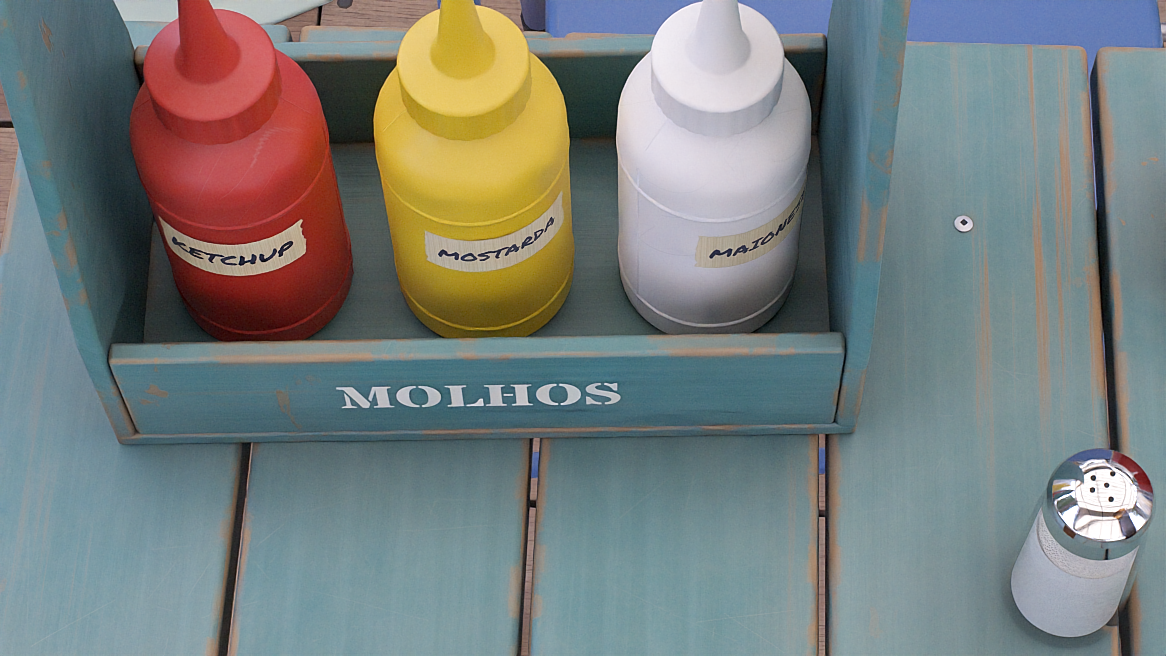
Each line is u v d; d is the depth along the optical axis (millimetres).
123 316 855
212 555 863
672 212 809
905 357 893
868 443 878
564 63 881
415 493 872
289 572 860
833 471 874
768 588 854
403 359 825
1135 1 1288
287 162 798
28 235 922
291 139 798
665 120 791
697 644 845
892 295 904
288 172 799
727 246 823
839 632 846
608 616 850
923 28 1283
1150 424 879
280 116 796
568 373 834
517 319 872
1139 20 1282
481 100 771
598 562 859
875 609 850
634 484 872
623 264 879
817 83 894
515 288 853
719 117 773
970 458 874
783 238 839
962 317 899
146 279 898
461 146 788
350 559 862
